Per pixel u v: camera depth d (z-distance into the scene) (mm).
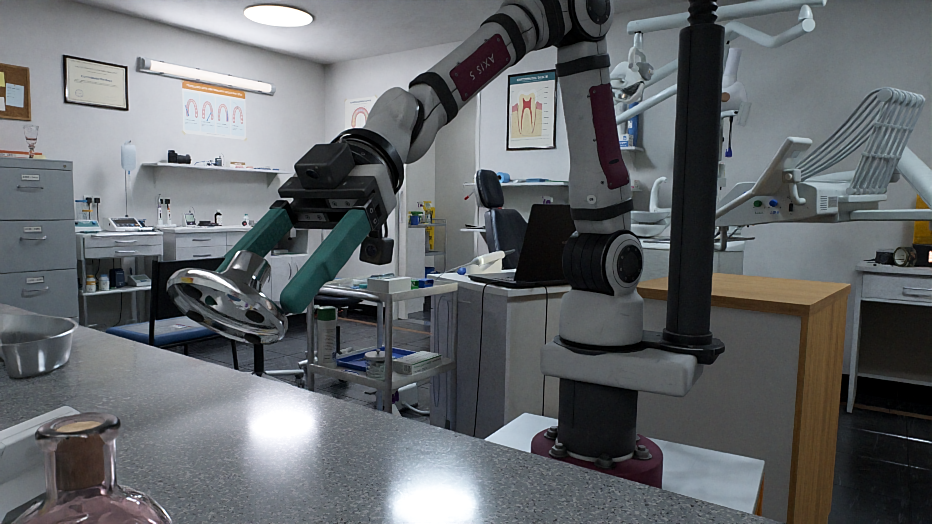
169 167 4865
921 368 3402
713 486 788
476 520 344
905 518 2142
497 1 4127
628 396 753
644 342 762
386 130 534
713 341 767
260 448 441
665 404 1749
